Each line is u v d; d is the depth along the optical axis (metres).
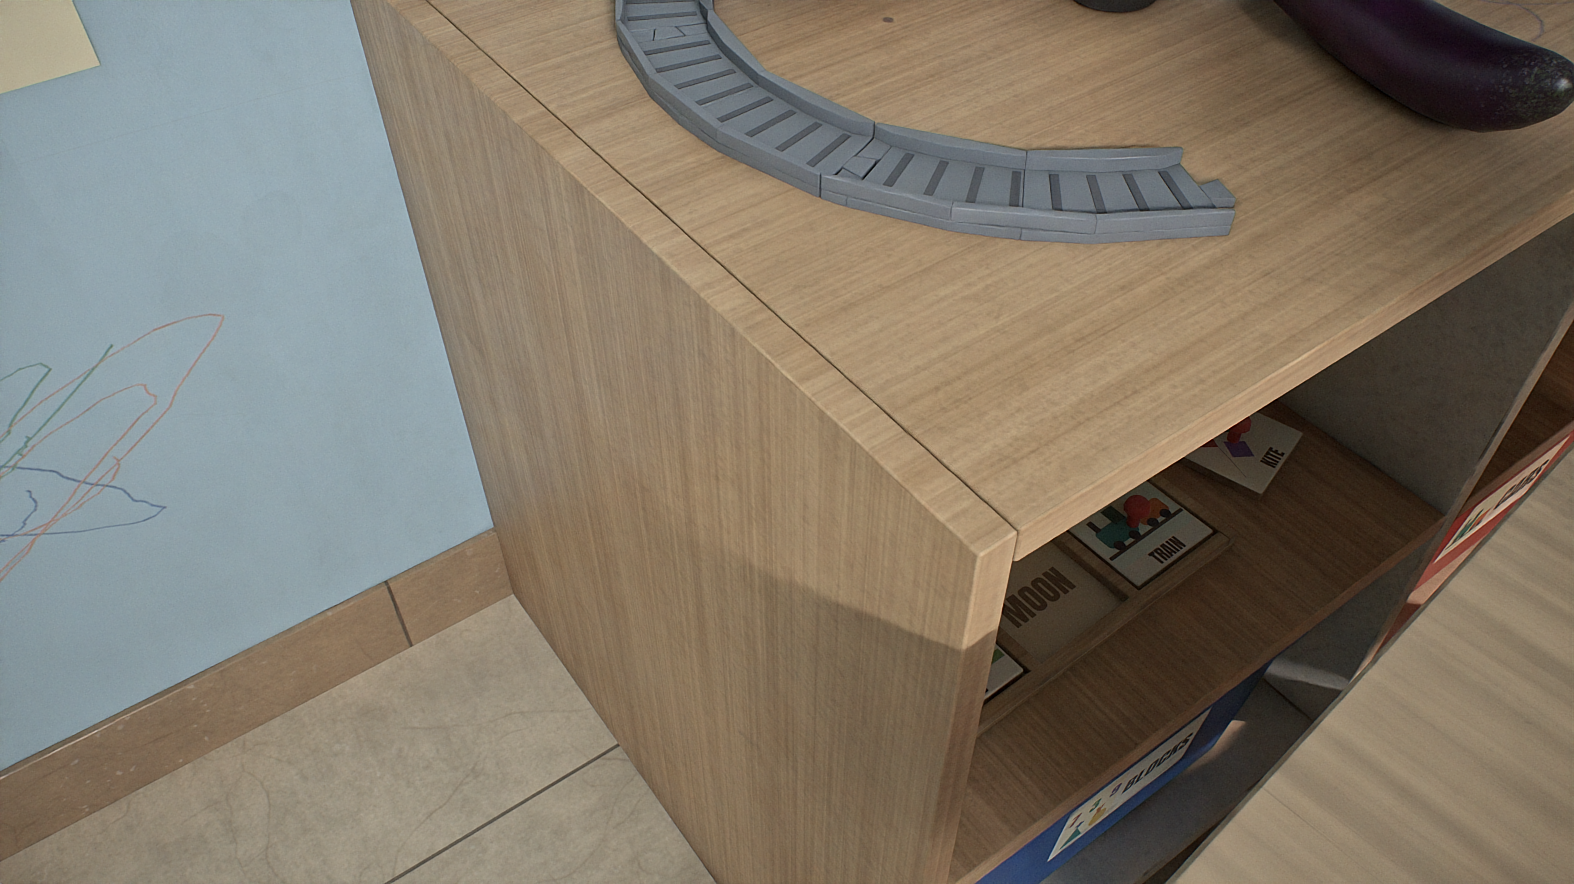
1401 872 0.294
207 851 0.953
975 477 0.411
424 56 0.645
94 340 0.753
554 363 0.691
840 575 0.485
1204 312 0.471
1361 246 0.500
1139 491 0.751
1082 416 0.432
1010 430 0.427
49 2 0.629
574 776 0.996
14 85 0.642
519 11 0.648
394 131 0.764
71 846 0.957
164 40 0.675
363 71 0.753
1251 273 0.488
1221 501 0.762
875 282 0.485
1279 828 0.302
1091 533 0.728
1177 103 0.579
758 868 0.802
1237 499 0.763
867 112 0.575
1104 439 0.424
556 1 0.656
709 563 0.615
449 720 1.034
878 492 0.427
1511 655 0.338
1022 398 0.438
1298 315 0.469
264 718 1.027
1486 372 0.691
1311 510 0.756
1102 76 0.597
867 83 0.594
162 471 0.836
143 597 0.889
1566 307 0.637
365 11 0.702
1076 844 0.834
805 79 0.597
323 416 0.889
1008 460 0.417
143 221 0.727
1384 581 0.819
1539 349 0.659
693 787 0.857
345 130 0.769
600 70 0.604
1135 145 0.554
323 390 0.876
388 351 0.890
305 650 1.008
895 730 0.507
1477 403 0.704
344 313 0.848
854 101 0.582
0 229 0.682
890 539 0.435
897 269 0.491
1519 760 0.315
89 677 0.903
